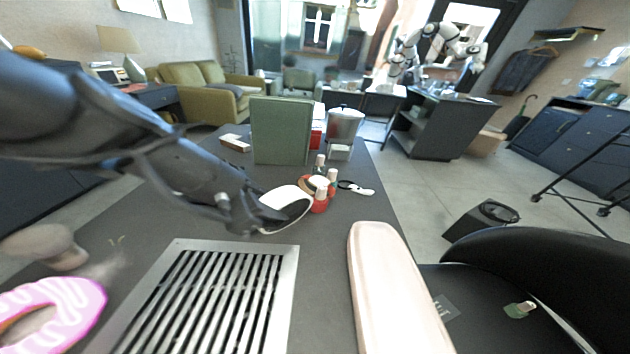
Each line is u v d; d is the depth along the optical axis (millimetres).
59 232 234
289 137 493
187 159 184
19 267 870
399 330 197
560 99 2506
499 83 3275
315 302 260
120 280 257
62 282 220
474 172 2191
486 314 509
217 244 316
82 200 1234
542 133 2559
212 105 1993
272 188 458
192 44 2563
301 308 253
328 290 275
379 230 308
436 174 2051
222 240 325
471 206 1635
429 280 577
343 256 324
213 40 3021
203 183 199
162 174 177
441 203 1625
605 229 1568
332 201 441
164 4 2015
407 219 1414
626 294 426
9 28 1078
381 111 3777
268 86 3474
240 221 197
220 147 602
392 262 261
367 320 212
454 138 2074
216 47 3132
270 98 424
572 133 2261
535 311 535
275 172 517
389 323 204
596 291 461
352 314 253
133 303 236
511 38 3131
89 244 294
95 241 299
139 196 389
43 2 1190
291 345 220
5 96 93
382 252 273
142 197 388
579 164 1519
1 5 1041
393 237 306
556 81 2938
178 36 2303
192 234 328
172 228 334
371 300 225
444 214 1507
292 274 288
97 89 132
